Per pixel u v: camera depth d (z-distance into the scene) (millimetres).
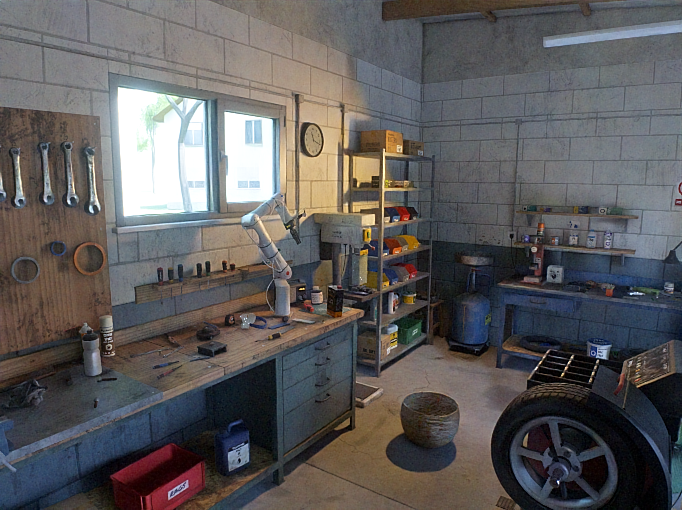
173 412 2932
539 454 2016
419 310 5632
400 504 2634
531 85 4668
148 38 2543
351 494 2722
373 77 4475
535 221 4820
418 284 5679
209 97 2926
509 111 4825
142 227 2575
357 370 4564
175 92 2721
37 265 2151
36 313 2188
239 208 3201
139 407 1921
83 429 1727
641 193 4244
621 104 4242
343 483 2825
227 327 2925
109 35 2361
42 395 1944
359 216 3658
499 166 4959
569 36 3389
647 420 1752
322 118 3891
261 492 2732
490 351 5083
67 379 2082
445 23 5078
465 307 4903
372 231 4734
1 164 2004
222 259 3151
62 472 2374
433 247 5507
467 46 4977
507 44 4743
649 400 1922
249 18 3129
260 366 2827
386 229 4968
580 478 1926
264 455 2837
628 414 1695
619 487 1827
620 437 1797
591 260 4562
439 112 5254
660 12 3964
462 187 5218
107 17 2340
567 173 4588
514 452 2074
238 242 3256
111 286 2516
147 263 2686
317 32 3724
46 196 2152
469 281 5309
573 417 1901
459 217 5282
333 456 3112
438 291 5542
